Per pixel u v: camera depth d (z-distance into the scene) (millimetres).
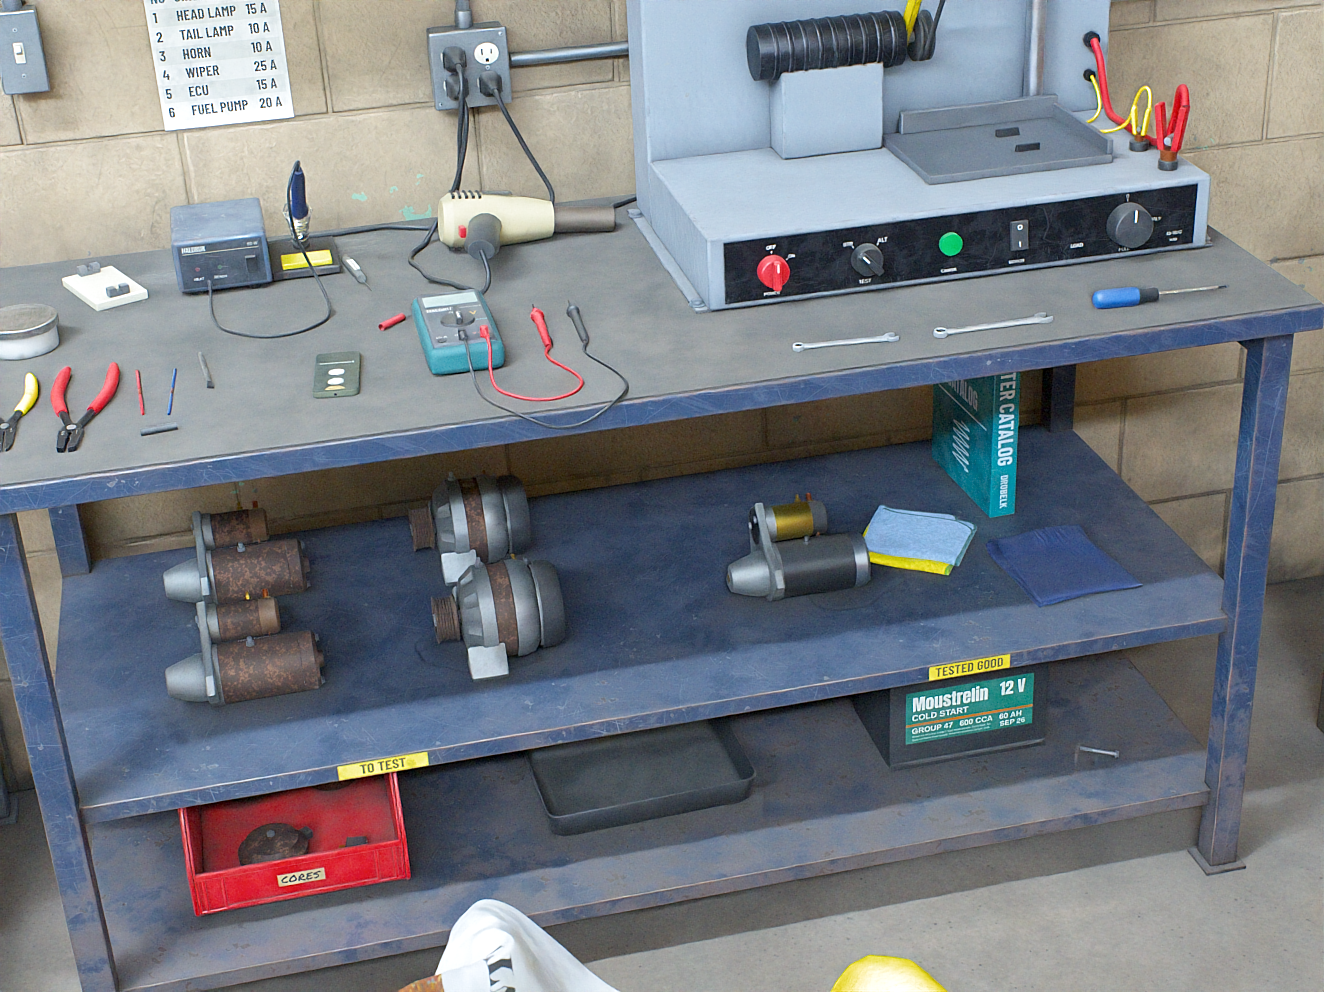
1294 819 2888
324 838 2737
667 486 3033
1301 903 2723
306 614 2739
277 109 2715
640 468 3094
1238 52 3008
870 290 2483
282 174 2759
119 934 2585
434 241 2720
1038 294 2448
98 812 2367
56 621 2982
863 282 2463
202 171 2732
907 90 2709
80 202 2713
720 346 2350
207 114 2697
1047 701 2965
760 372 2277
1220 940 2663
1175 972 2611
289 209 2465
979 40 2701
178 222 2593
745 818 2742
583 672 2573
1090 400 3224
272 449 2162
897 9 2655
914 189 2515
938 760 2830
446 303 2407
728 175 2599
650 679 2551
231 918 2603
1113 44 2955
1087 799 2746
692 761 2864
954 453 2985
